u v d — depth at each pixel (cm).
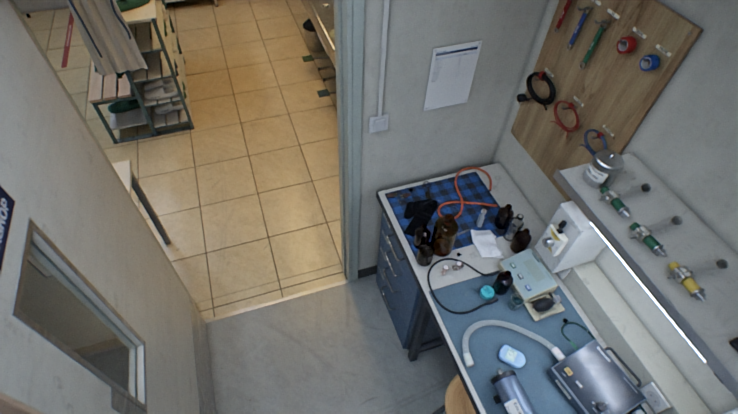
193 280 281.4
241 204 321.7
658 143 137.4
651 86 133.3
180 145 359.6
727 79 114.1
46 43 450.1
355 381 243.6
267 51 449.3
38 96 114.9
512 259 183.5
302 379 243.7
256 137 367.5
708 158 123.6
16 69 106.7
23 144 101.2
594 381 150.4
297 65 434.7
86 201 129.2
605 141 152.4
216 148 358.2
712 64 116.7
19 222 91.7
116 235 147.2
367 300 274.9
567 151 175.1
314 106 394.9
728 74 113.6
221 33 469.3
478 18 163.7
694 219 129.4
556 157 182.3
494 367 160.3
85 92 400.9
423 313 203.4
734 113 114.4
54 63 428.4
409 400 237.9
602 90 151.4
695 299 112.8
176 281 215.0
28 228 94.2
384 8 147.1
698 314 110.1
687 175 130.7
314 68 432.1
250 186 333.0
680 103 127.6
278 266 289.2
